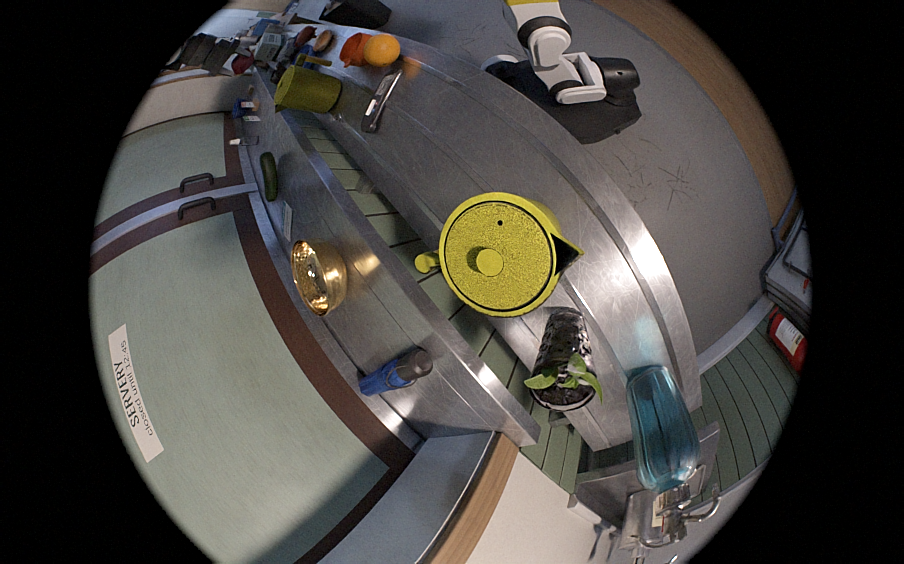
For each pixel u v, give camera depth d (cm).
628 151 63.6
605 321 28.5
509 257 17.5
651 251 21.7
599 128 56.2
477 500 21.4
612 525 27.4
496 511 22.6
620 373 28.9
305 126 47.8
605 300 27.6
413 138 32.9
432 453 38.3
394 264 33.5
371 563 11.7
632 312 25.7
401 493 29.0
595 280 27.6
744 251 35.9
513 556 16.2
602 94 41.8
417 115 30.8
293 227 43.5
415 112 30.7
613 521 30.3
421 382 37.8
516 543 18.7
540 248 16.0
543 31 19.9
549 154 24.4
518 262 17.2
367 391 39.6
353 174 49.8
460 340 33.5
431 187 35.0
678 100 33.0
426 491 26.7
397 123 33.0
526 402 43.2
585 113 56.2
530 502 26.7
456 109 27.6
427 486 28.0
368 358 44.2
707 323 61.1
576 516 28.4
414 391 40.2
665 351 23.7
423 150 33.0
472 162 30.2
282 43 35.3
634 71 27.3
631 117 46.5
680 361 22.2
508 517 22.5
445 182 33.5
